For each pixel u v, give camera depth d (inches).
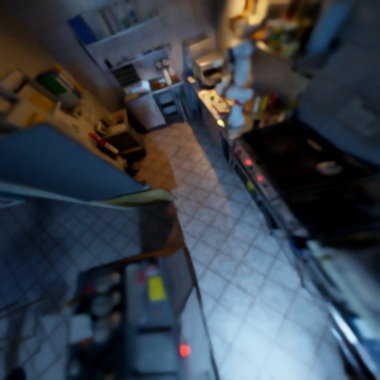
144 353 30.93
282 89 52.42
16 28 60.16
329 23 28.62
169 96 112.21
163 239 75.99
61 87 58.20
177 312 36.95
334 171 38.54
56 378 57.90
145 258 43.22
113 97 104.55
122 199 62.68
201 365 36.32
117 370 30.96
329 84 37.39
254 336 50.60
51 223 101.17
